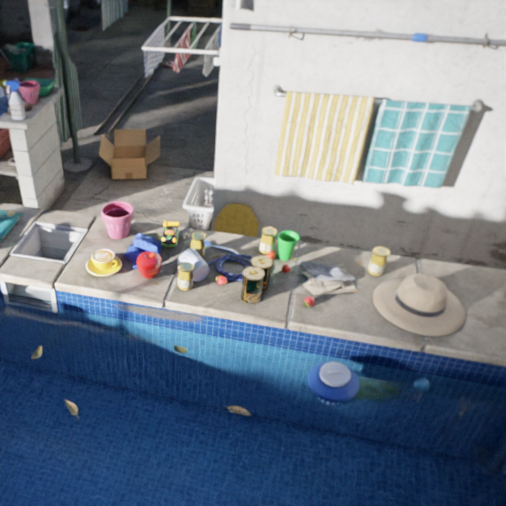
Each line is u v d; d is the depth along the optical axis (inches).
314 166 131.26
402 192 133.08
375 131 122.22
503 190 126.23
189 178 189.71
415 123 119.39
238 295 90.55
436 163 123.15
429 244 139.39
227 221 149.27
